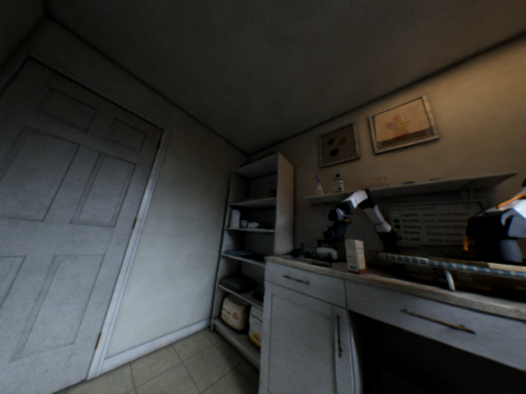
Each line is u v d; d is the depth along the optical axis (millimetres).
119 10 918
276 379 794
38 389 793
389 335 895
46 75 939
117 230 1108
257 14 879
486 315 440
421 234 917
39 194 869
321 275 769
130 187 1198
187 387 932
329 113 1494
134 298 1135
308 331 749
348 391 594
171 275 1350
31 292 811
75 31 1041
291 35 954
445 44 927
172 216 1417
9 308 759
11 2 745
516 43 863
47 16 971
